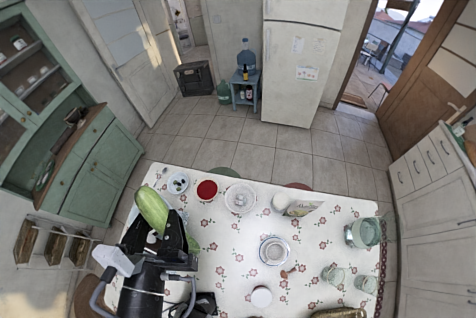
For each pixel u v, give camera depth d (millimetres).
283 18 669
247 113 1854
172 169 624
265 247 435
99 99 1124
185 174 569
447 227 378
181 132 1799
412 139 968
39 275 478
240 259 427
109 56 920
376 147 1429
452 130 415
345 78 1341
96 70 955
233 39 1345
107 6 618
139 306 96
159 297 121
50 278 576
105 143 1071
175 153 1633
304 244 427
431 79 597
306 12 583
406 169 888
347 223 436
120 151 1278
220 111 1927
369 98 1985
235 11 1030
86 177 907
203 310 277
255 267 409
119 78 1149
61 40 482
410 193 804
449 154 433
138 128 1860
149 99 1729
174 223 197
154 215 196
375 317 564
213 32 1291
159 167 637
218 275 403
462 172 327
